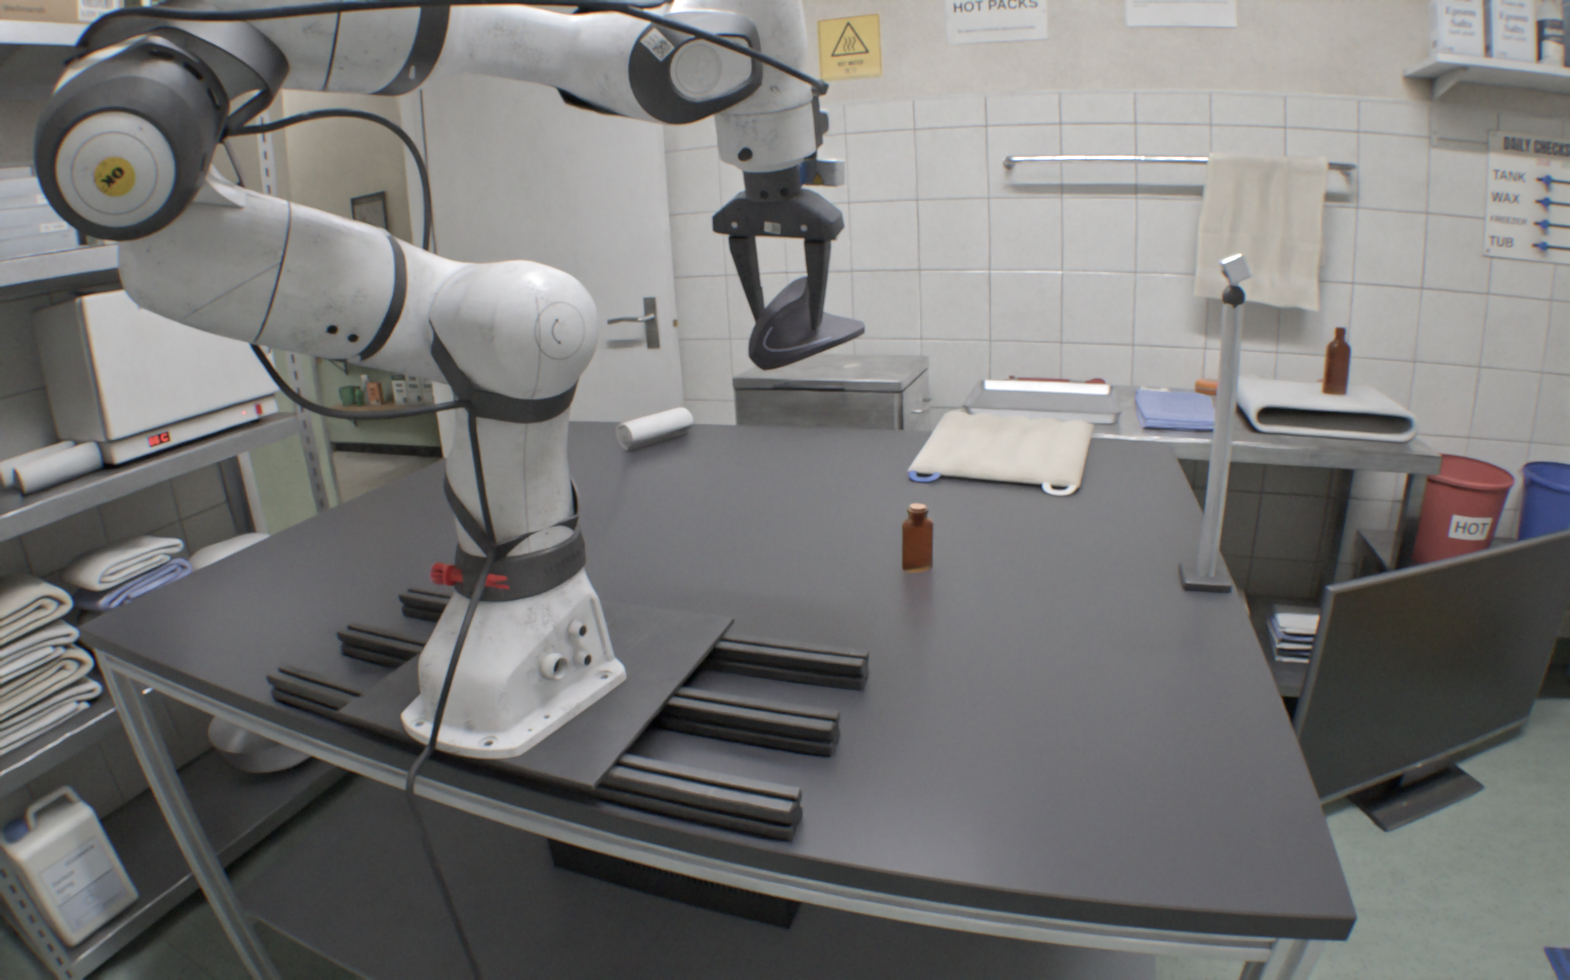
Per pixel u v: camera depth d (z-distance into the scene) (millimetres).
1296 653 1736
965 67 1993
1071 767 616
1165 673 734
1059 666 768
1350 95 1641
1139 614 854
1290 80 1693
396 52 429
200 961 1225
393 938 1095
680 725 703
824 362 2156
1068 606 889
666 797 597
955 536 1116
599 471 1529
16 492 1155
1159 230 1945
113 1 1073
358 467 4855
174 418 1343
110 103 315
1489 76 1397
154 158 343
